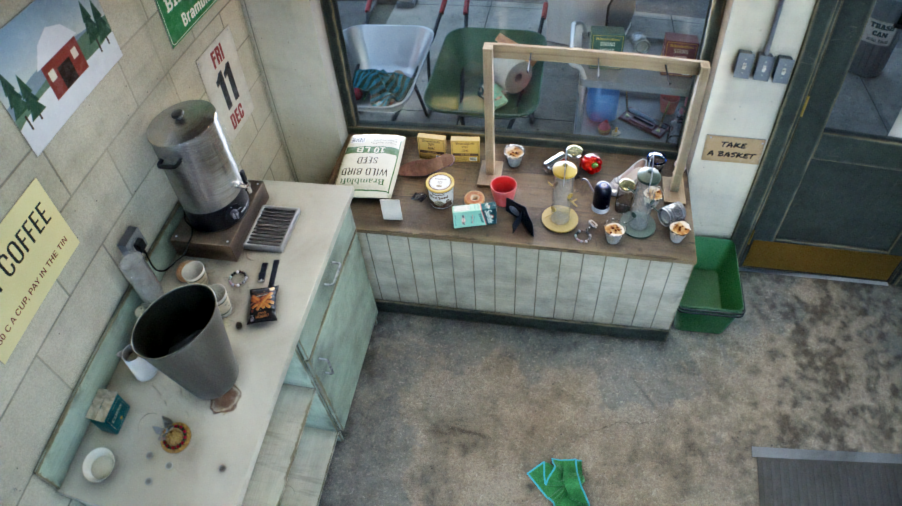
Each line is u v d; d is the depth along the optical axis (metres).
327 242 2.095
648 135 3.003
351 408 2.672
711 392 2.633
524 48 2.209
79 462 1.584
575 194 2.611
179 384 1.630
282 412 2.126
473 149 2.708
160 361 1.484
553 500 2.346
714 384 2.657
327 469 2.382
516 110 3.438
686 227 2.380
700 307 2.646
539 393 2.683
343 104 2.803
